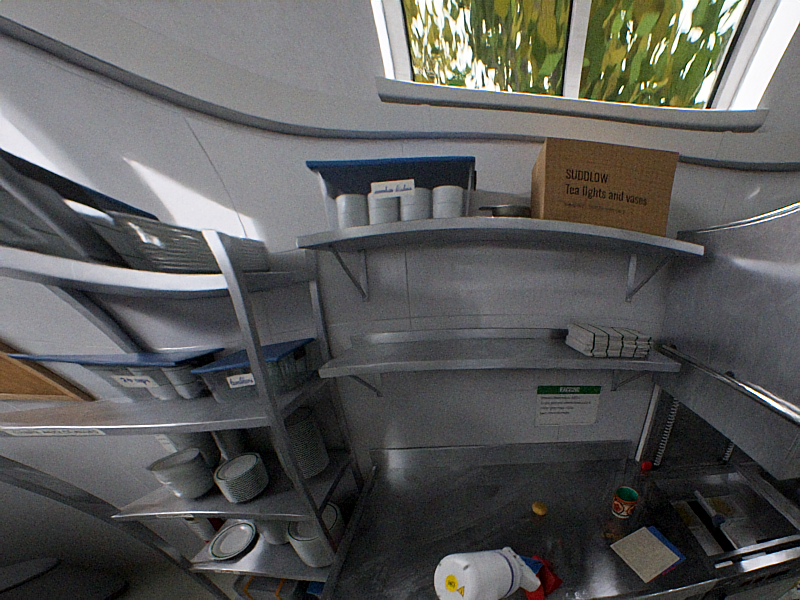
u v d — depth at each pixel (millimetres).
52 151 675
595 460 1400
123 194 702
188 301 836
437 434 1276
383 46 620
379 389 1133
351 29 592
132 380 759
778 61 695
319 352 1028
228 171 682
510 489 1213
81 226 500
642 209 635
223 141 656
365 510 1081
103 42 586
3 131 667
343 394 1132
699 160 752
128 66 595
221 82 598
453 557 493
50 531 1352
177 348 914
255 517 881
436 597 792
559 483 1249
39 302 823
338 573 824
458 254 909
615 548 946
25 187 474
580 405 1261
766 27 734
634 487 1226
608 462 1387
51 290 782
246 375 753
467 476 1282
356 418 1195
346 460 1181
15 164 543
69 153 674
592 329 916
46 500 1240
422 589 811
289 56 604
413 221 610
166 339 893
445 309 1007
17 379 929
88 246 506
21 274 560
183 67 592
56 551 1438
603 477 1287
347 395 1137
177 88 603
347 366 789
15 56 622
